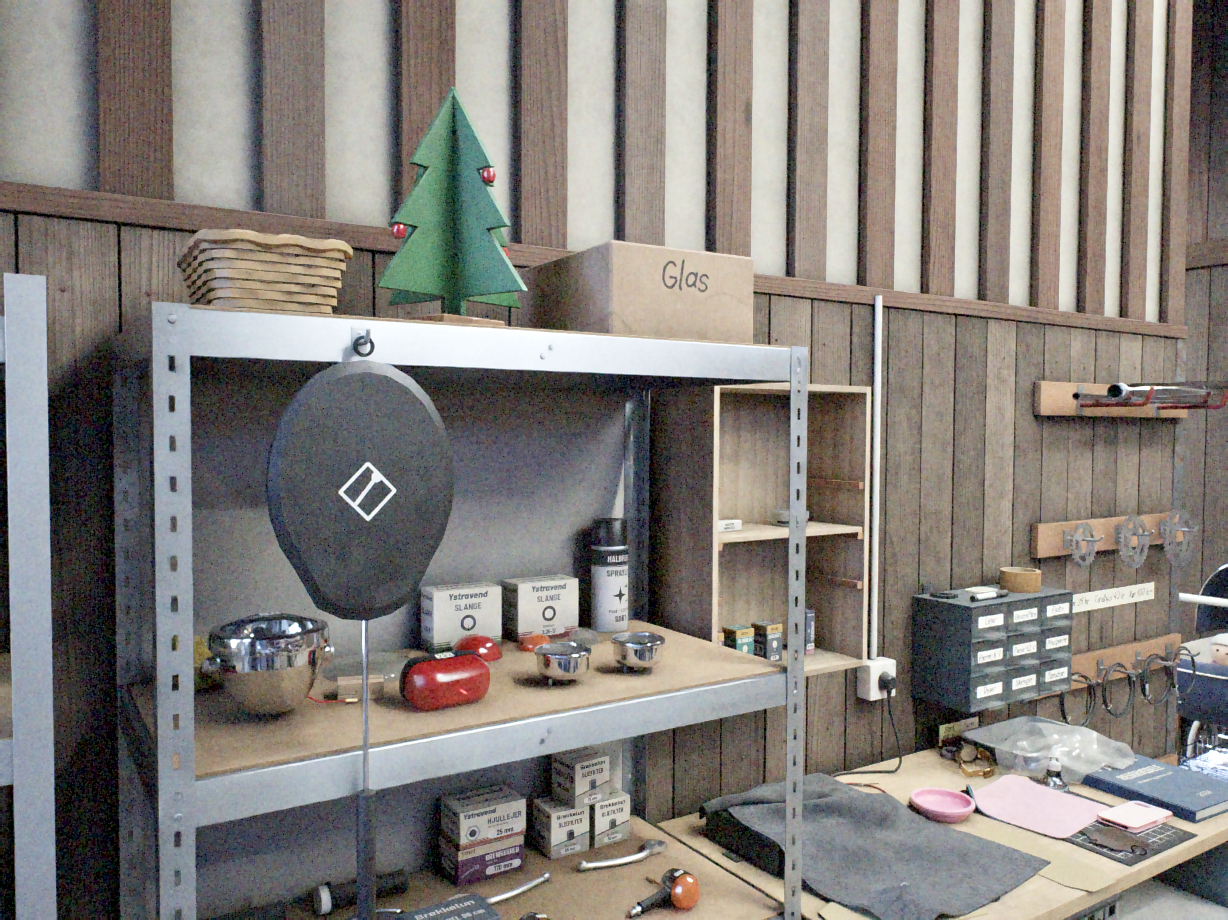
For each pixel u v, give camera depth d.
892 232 2.195
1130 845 1.743
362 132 1.546
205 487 1.392
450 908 1.341
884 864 1.649
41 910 0.931
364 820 1.051
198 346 0.966
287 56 1.449
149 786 1.036
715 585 1.679
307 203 1.473
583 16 1.764
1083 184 2.631
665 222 1.882
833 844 1.657
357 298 1.515
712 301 1.417
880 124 2.161
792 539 1.422
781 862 1.632
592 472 1.756
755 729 2.013
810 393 1.927
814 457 1.996
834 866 1.624
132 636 1.344
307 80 1.466
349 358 1.050
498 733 1.167
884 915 1.475
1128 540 2.645
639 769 1.824
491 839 1.555
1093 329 2.654
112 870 1.352
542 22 1.684
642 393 1.795
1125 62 2.753
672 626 1.779
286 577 1.460
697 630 1.715
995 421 2.422
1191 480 4.800
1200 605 4.384
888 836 1.720
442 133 1.322
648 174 1.819
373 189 1.559
